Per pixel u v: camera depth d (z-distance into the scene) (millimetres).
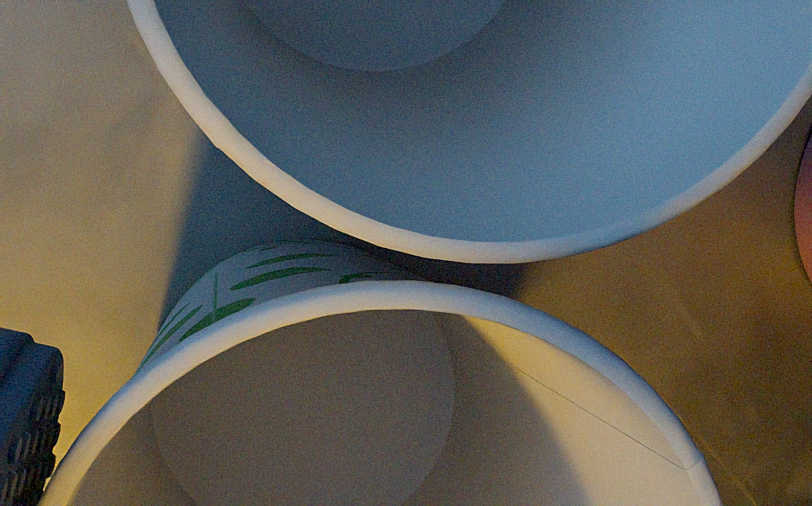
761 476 287
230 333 156
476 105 222
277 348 264
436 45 259
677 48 190
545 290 275
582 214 165
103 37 257
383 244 157
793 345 284
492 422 249
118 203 262
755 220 279
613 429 187
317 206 155
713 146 165
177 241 264
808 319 283
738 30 178
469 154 197
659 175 167
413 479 271
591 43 215
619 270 276
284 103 194
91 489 195
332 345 265
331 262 213
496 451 247
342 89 234
